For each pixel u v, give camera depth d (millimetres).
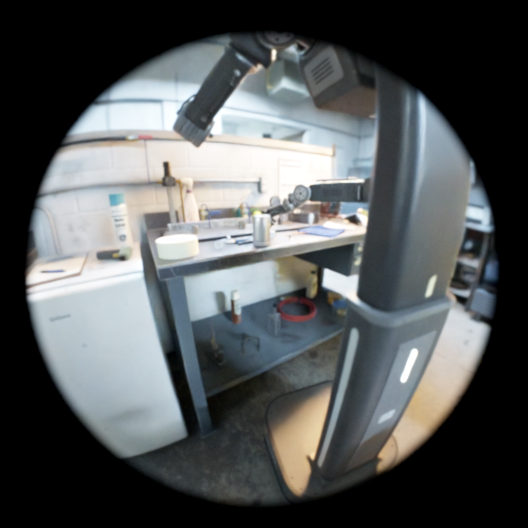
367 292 353
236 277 1553
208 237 846
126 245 836
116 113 2938
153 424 746
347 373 405
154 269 1232
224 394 1137
